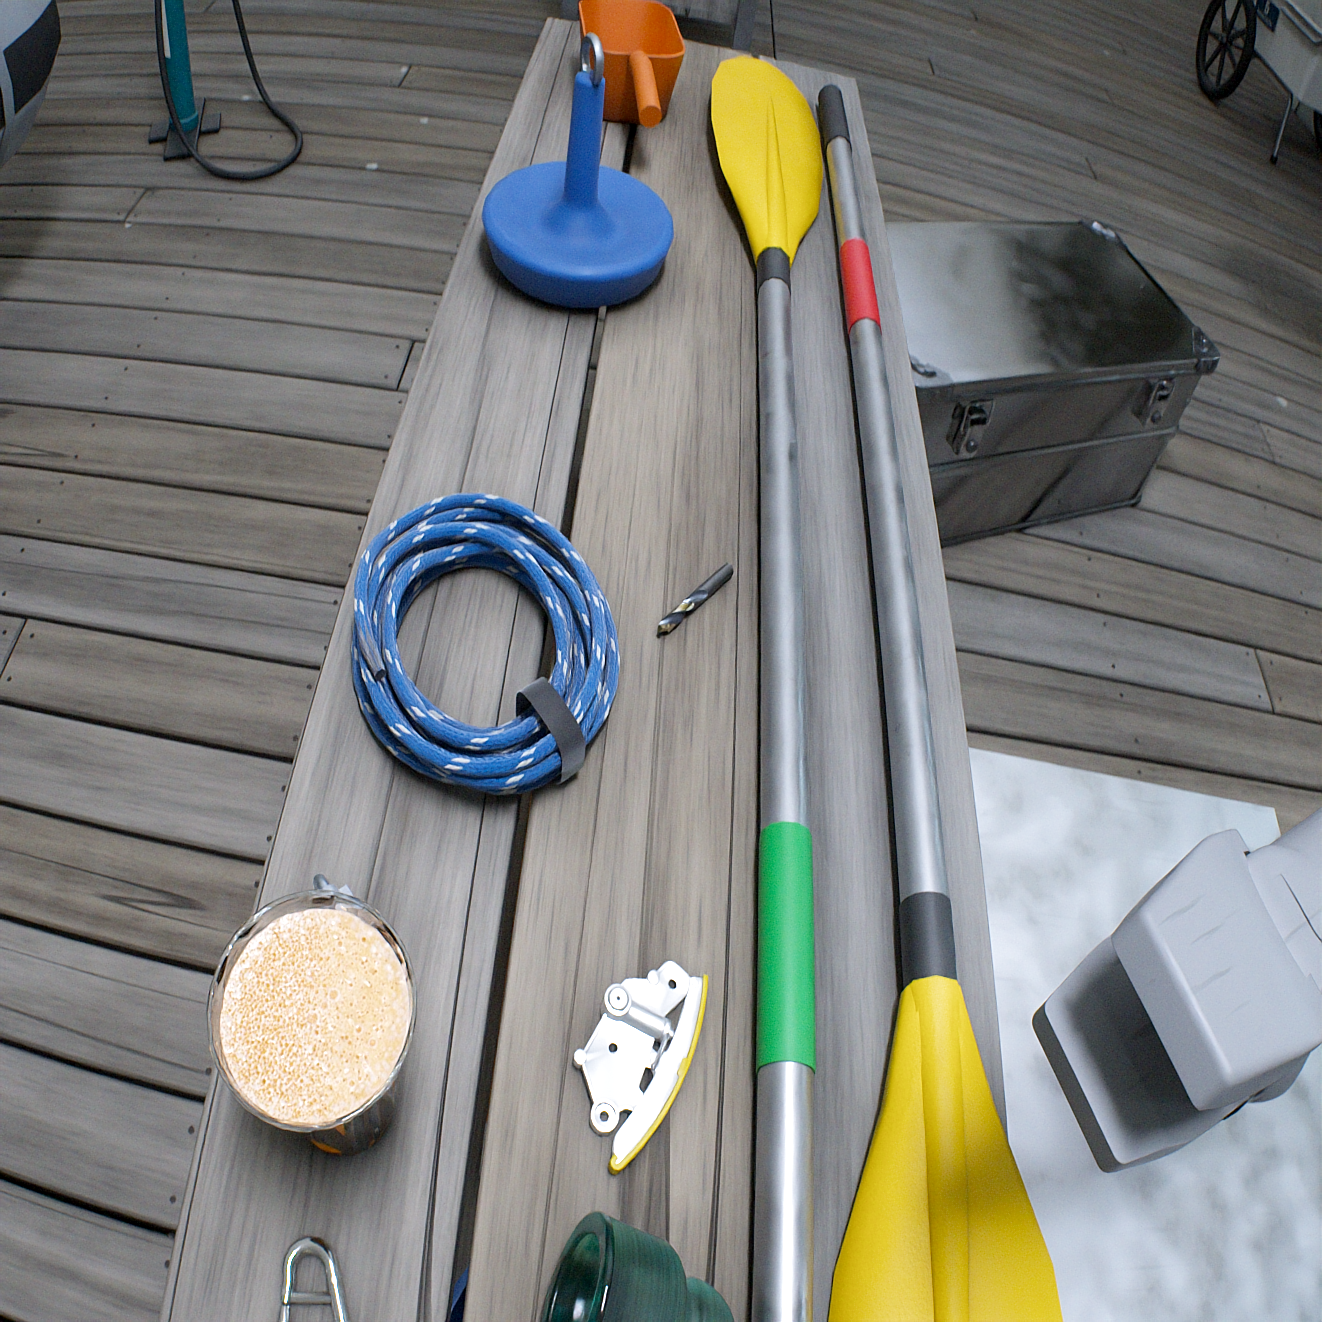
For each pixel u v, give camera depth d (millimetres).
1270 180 3366
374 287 1984
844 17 3315
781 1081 509
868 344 884
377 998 426
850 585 756
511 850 603
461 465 767
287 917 438
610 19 1168
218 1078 493
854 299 928
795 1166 484
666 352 883
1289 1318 547
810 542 775
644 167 1072
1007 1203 483
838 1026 563
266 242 2036
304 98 2437
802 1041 522
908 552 743
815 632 725
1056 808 758
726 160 1039
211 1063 1118
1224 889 321
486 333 863
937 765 675
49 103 2350
